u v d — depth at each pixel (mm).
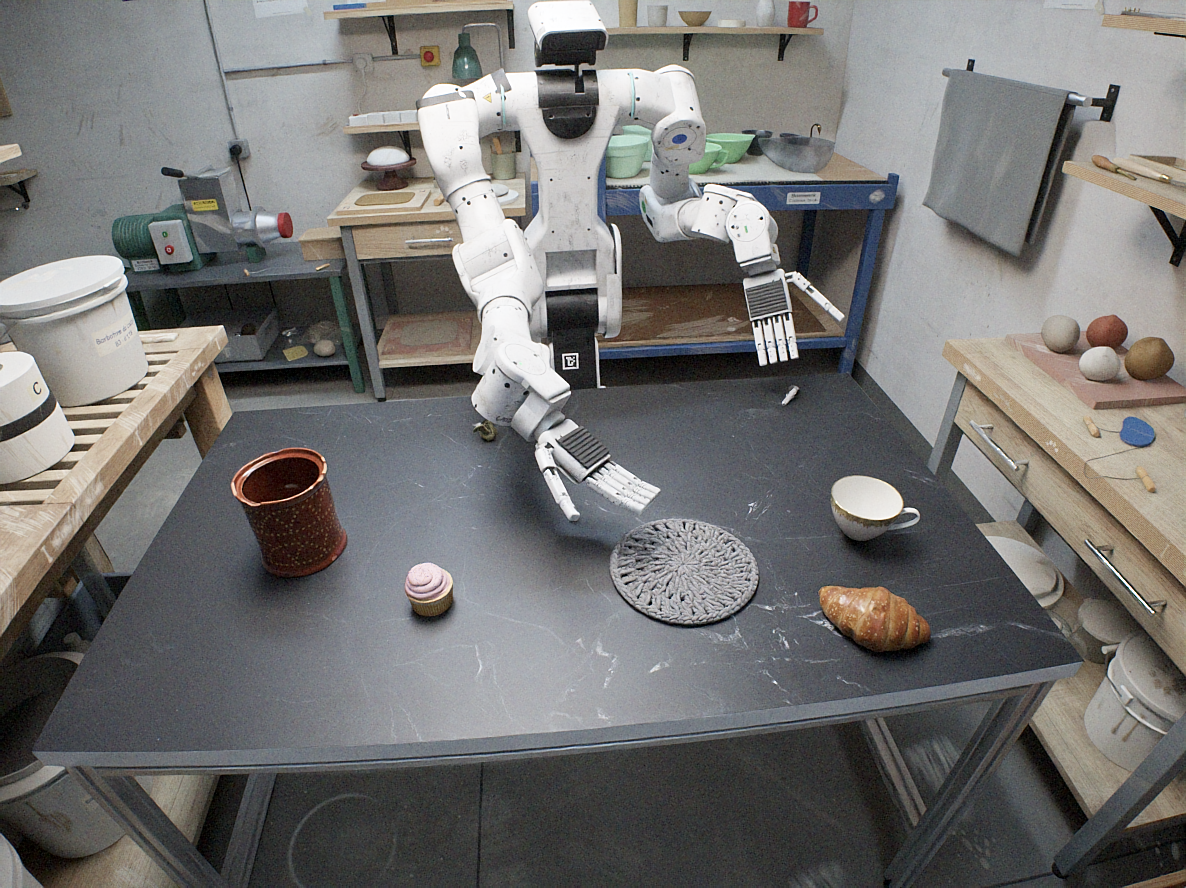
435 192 2524
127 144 2581
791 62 2633
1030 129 1531
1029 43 1607
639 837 1277
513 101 1176
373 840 1272
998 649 769
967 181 1786
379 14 2243
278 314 3006
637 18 2506
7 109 2435
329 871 1217
